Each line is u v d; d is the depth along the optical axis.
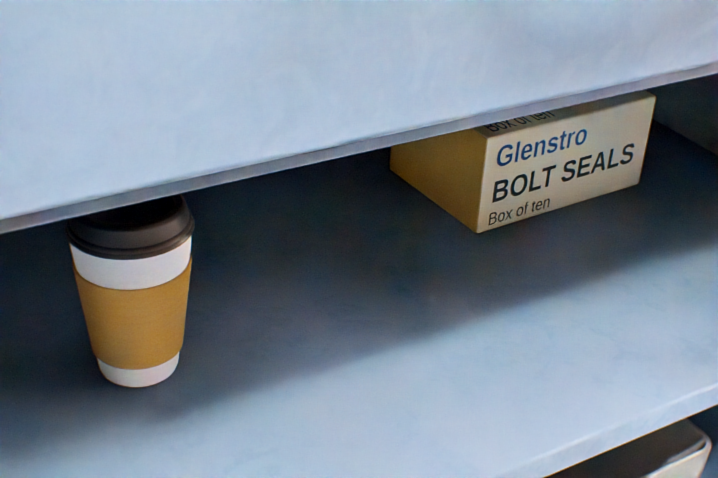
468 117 0.435
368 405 0.631
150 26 0.322
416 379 0.653
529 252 0.781
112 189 0.341
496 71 0.401
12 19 0.300
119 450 0.587
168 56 0.329
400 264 0.757
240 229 0.783
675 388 0.660
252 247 0.764
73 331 0.672
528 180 0.801
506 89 0.408
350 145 0.410
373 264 0.755
